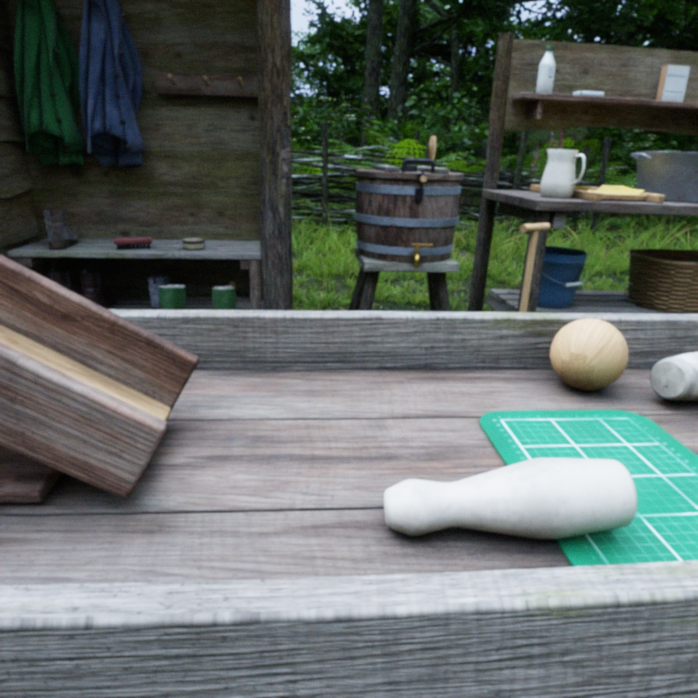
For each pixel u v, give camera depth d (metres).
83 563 0.325
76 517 0.365
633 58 2.533
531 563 0.337
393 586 0.230
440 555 0.342
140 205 2.618
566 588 0.231
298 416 0.518
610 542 0.354
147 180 2.584
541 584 0.233
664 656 0.241
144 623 0.210
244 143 2.562
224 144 2.557
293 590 0.226
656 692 0.249
